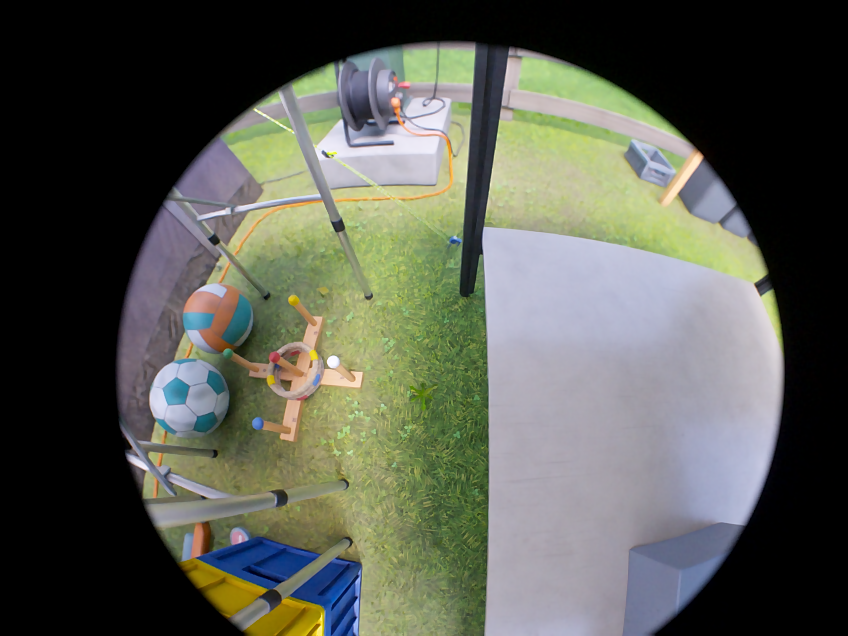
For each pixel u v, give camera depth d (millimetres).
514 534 348
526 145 1092
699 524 338
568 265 513
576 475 377
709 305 502
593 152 1135
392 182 916
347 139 771
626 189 1014
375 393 653
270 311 732
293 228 859
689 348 457
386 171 865
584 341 454
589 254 528
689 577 216
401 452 608
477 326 720
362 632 453
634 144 1040
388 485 581
